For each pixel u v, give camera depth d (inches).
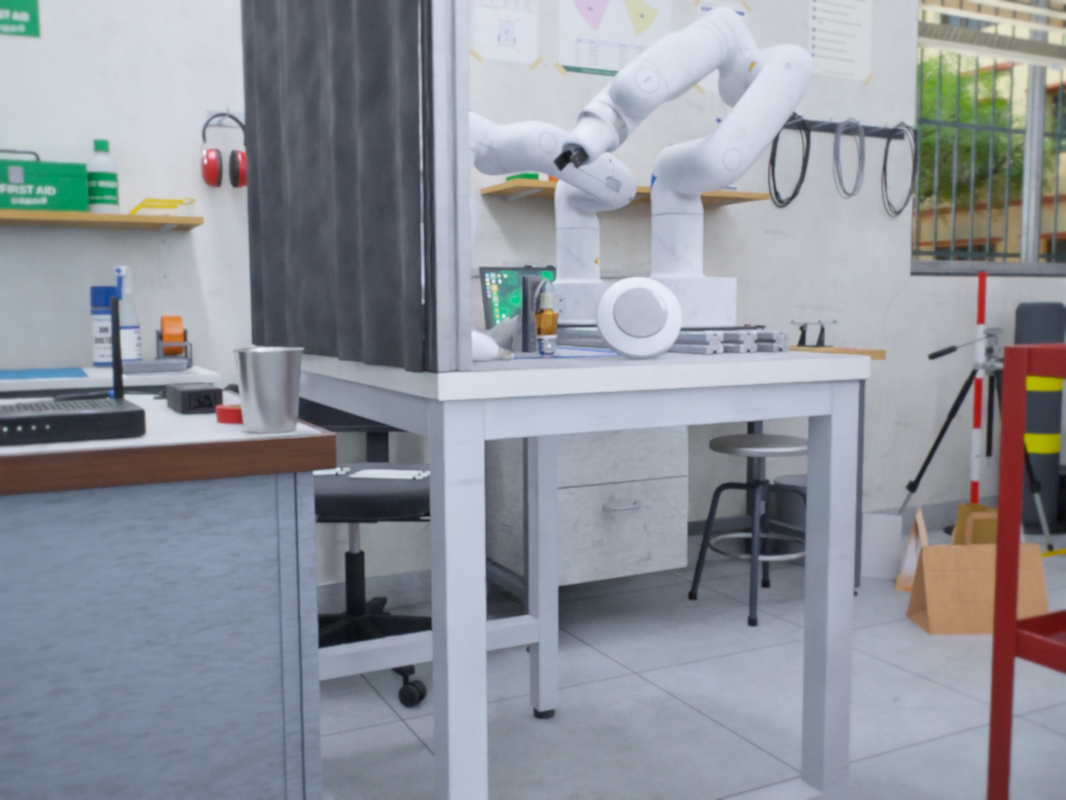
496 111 119.01
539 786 73.90
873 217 147.17
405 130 41.46
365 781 74.84
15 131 96.74
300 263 58.50
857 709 87.54
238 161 102.27
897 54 146.63
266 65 64.25
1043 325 151.66
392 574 117.71
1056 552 141.85
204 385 49.52
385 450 108.34
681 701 89.54
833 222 143.81
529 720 85.64
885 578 129.07
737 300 137.29
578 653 102.02
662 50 57.16
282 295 64.57
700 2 130.54
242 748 40.87
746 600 119.87
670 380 47.31
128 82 100.85
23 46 96.45
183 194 104.07
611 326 50.34
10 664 36.75
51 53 97.56
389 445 116.47
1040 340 151.98
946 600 107.75
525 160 64.19
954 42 152.67
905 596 121.11
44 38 97.19
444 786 44.79
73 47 98.38
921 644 104.08
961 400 135.76
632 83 56.28
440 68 40.88
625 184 68.60
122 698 38.61
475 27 116.90
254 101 68.86
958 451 159.36
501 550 110.85
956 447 159.08
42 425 37.35
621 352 50.37
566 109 123.15
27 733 37.20
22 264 97.95
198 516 39.32
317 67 55.21
